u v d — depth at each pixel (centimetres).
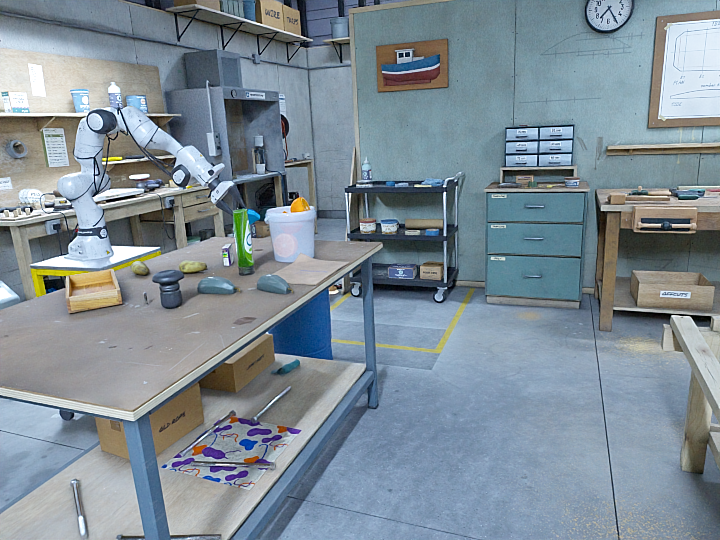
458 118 398.6
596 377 270.0
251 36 608.2
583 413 237.8
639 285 317.3
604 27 349.3
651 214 287.6
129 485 170.3
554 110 374.0
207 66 494.0
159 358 123.1
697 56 335.3
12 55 345.8
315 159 774.3
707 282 315.3
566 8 355.3
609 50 352.8
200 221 538.3
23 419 256.0
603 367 280.4
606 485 190.6
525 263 367.2
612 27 347.7
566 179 350.4
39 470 215.3
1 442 236.9
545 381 268.6
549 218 353.9
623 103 357.9
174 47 490.8
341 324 360.7
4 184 345.1
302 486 198.3
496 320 354.1
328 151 763.9
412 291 424.7
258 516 155.6
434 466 206.2
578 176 379.6
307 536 173.6
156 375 114.4
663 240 370.9
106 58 419.2
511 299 382.3
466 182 408.8
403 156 421.0
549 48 365.1
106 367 119.6
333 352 316.2
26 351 131.0
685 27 333.6
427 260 436.5
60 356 127.0
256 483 168.5
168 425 189.5
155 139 222.5
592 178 376.7
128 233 449.4
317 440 192.4
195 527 150.7
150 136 220.7
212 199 227.1
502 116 387.3
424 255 436.3
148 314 154.2
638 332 323.1
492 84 384.0
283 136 636.3
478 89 388.3
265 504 160.5
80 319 152.7
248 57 600.3
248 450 186.0
